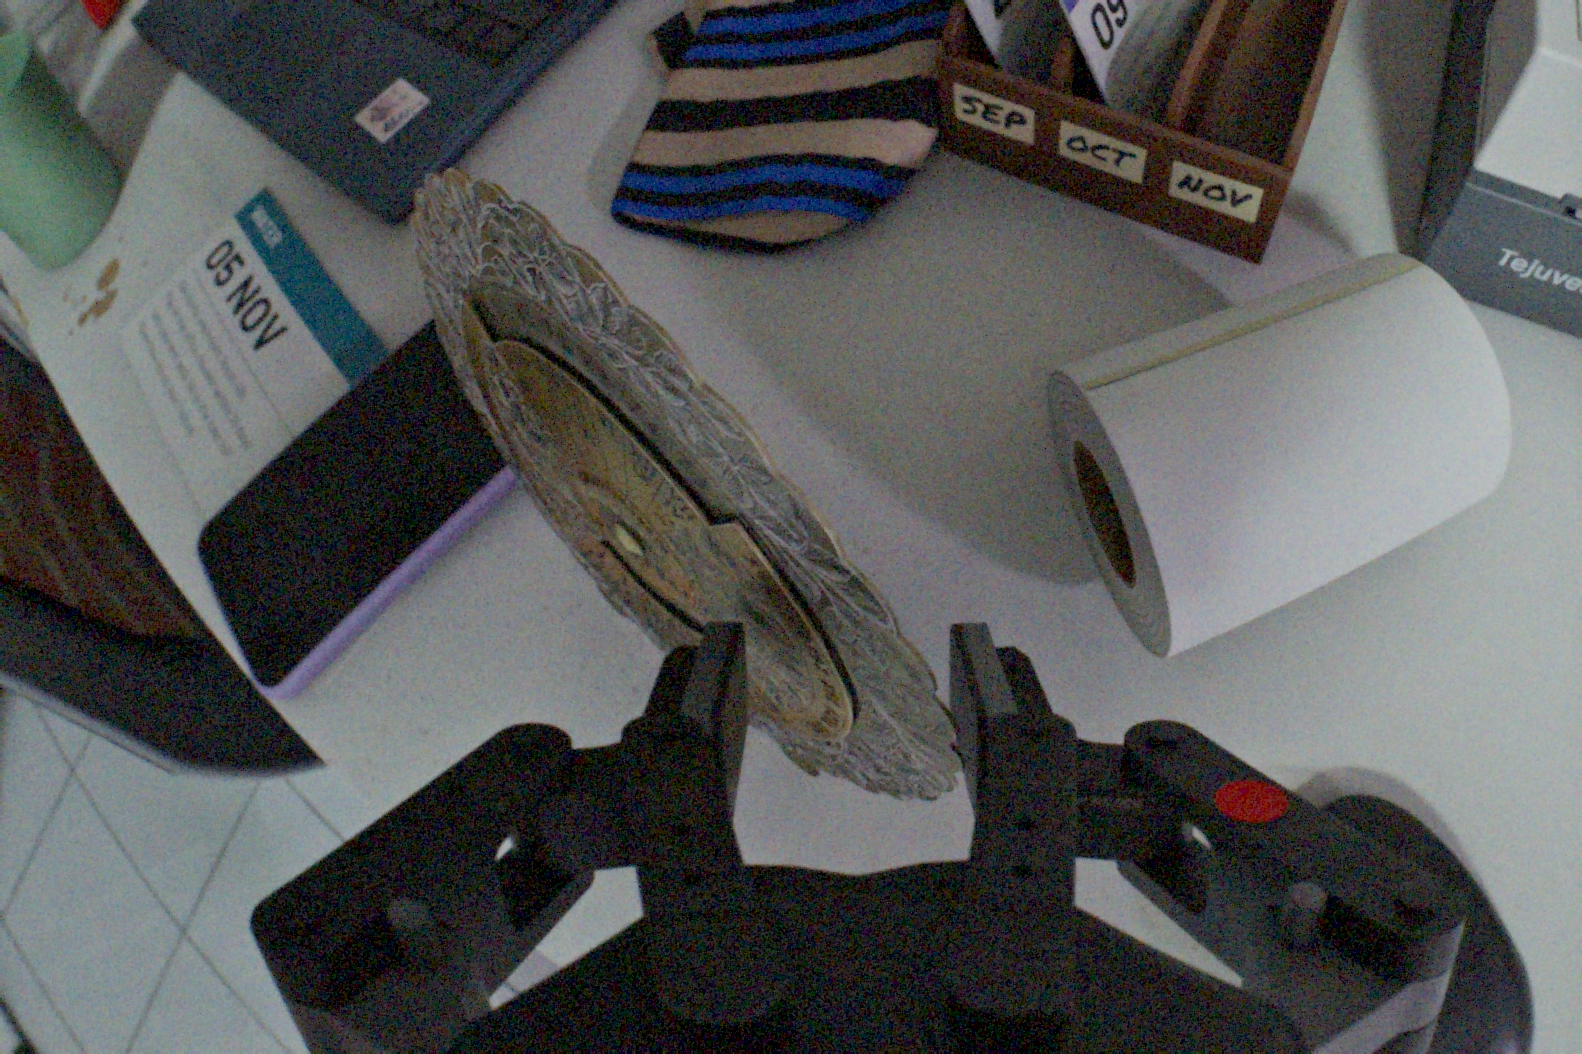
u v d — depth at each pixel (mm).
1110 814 111
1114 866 195
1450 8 451
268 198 294
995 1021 56
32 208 223
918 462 268
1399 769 215
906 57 343
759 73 357
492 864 72
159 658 270
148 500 200
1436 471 211
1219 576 191
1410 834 191
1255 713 226
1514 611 248
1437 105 400
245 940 447
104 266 255
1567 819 203
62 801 429
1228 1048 60
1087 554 254
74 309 237
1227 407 204
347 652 192
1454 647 240
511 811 79
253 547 195
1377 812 198
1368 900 80
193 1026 334
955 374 291
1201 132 366
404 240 295
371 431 232
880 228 327
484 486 229
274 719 307
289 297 267
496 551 227
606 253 305
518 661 207
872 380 286
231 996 388
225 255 272
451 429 238
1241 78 390
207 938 423
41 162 224
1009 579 247
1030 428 280
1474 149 283
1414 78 411
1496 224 291
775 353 288
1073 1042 59
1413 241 346
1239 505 193
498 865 84
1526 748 219
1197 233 332
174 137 308
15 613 176
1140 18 341
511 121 342
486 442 238
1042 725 118
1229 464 196
